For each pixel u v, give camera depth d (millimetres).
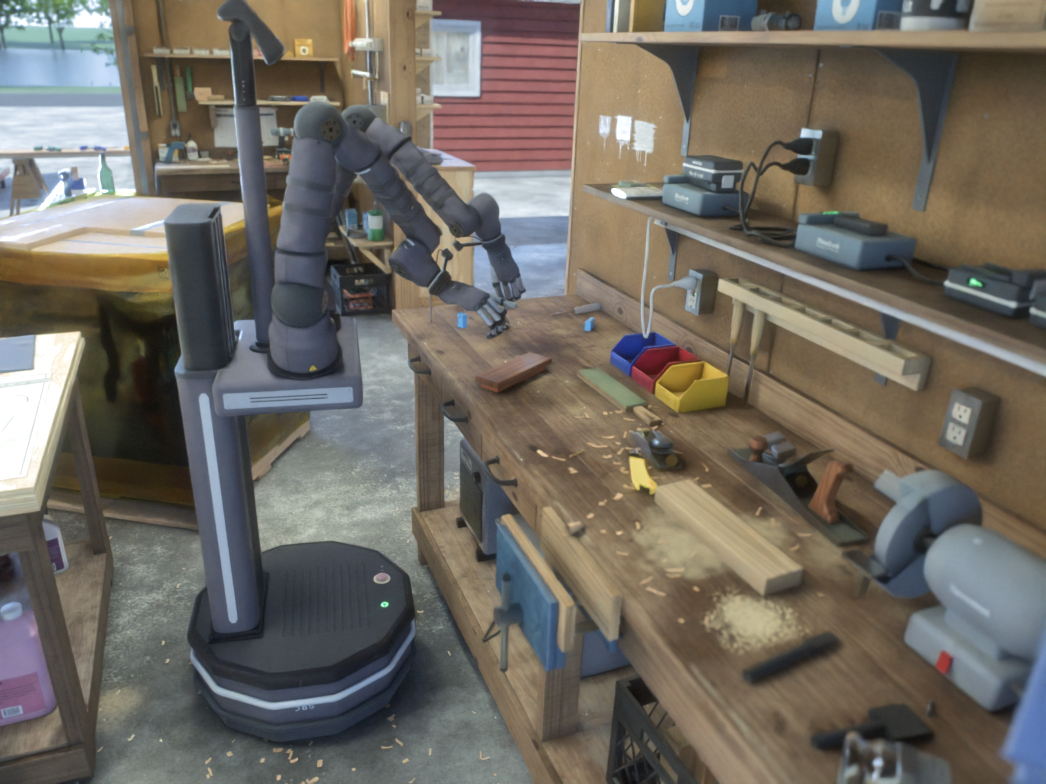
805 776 914
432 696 2239
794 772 918
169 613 2522
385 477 3368
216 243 1744
